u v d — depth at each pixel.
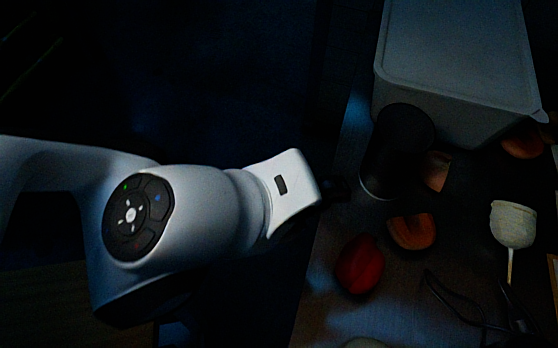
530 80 0.757
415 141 0.757
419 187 0.807
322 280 0.684
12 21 1.615
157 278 0.338
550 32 1.105
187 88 2.000
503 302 0.668
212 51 2.183
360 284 0.633
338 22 1.330
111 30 2.277
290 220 0.404
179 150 1.757
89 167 0.379
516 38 0.846
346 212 0.768
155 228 0.306
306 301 0.661
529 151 0.823
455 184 0.813
